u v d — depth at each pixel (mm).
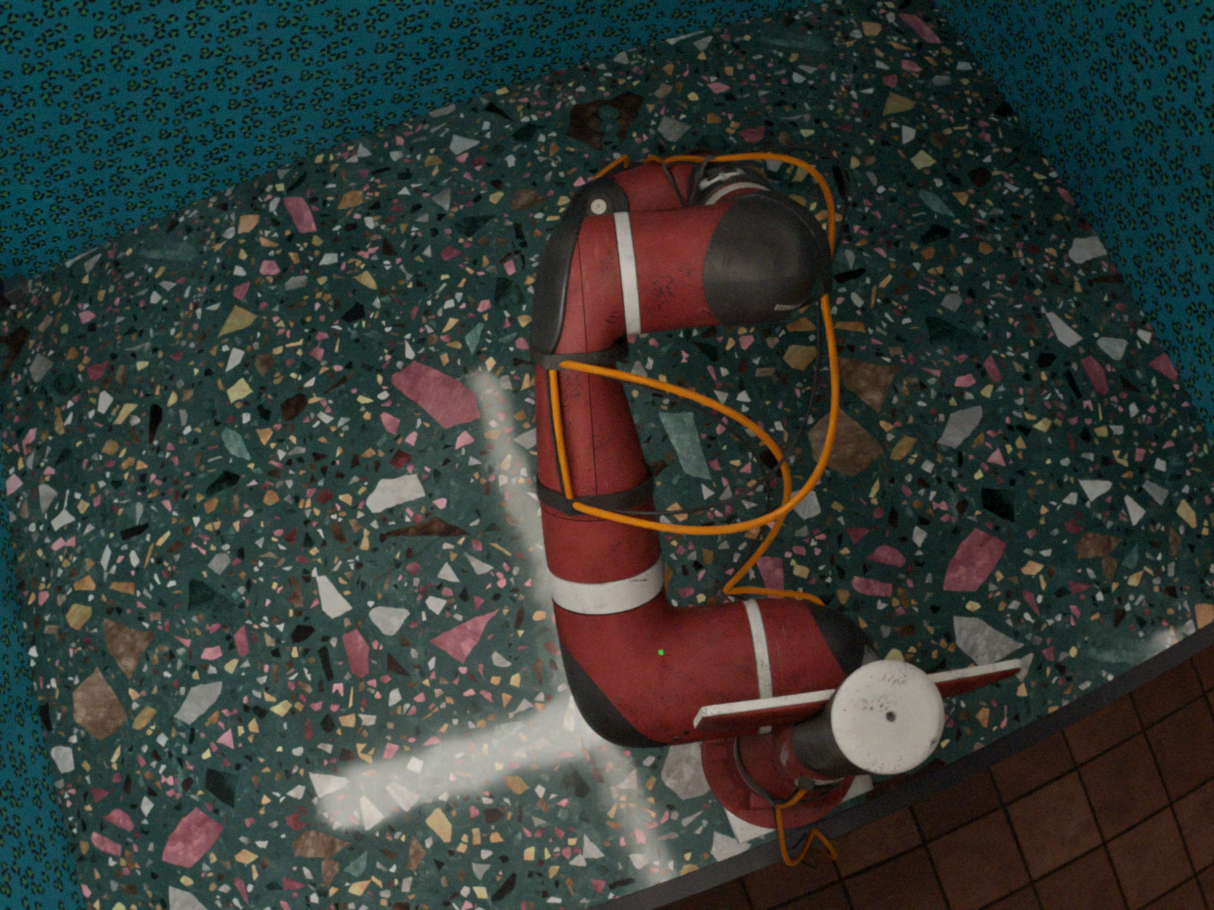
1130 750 1973
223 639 1282
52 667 1268
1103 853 1892
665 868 1159
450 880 1159
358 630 1283
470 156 1557
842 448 1353
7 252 1431
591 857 1167
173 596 1306
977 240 1469
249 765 1217
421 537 1327
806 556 1299
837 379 745
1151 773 1949
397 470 1364
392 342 1437
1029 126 1538
